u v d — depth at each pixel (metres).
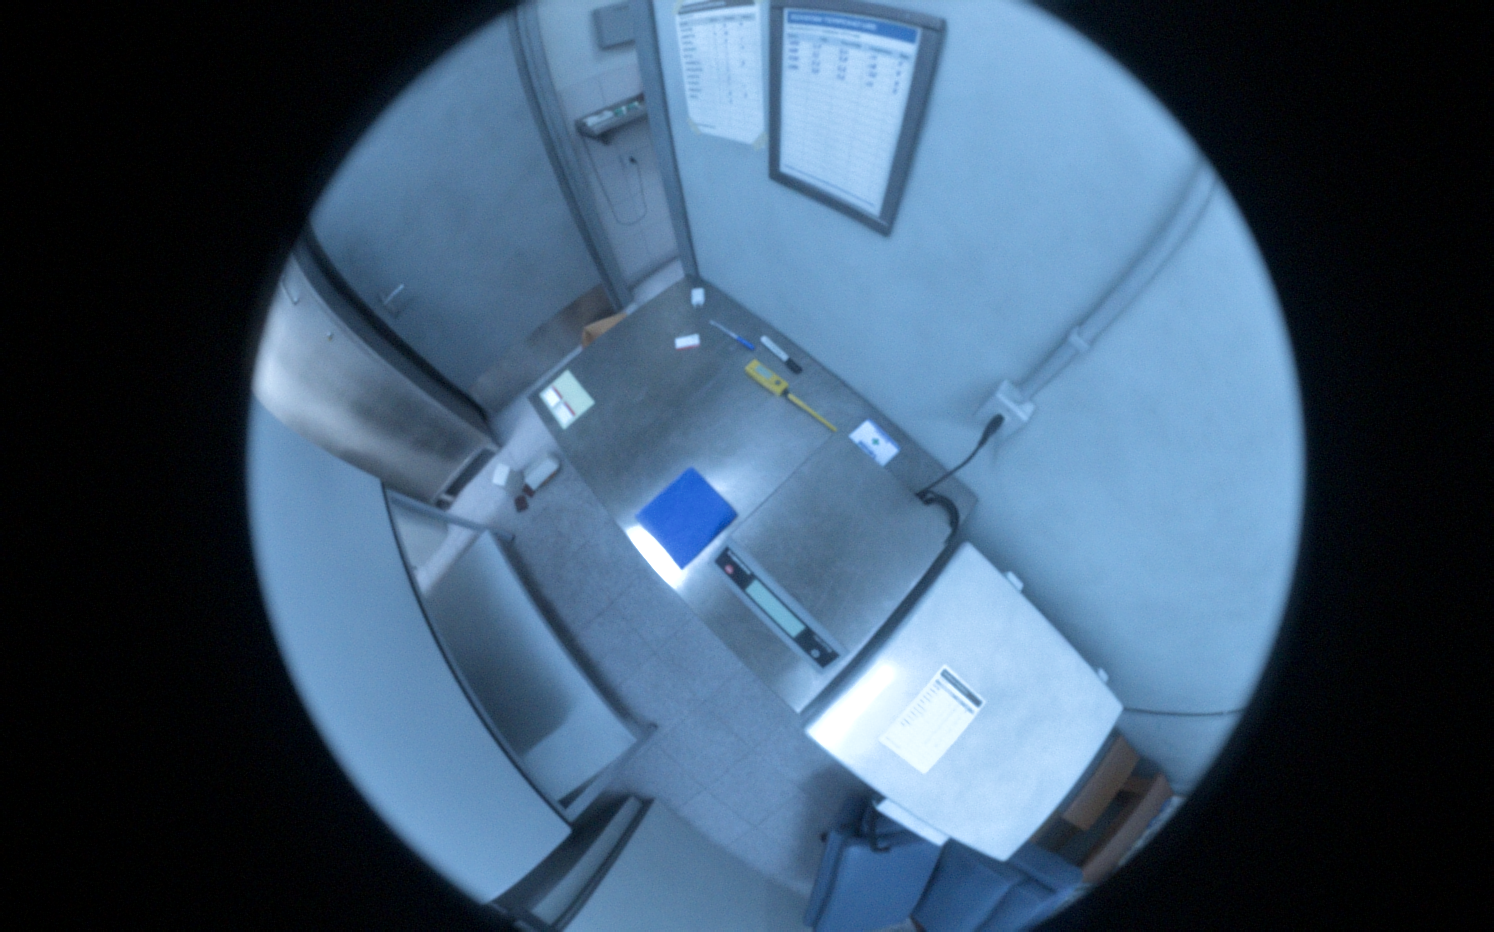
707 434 0.783
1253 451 0.167
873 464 0.656
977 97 0.213
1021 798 0.512
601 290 1.766
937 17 0.139
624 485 0.741
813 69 0.291
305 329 0.406
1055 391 0.422
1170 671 0.446
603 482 0.743
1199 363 0.210
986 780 0.544
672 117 0.511
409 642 0.527
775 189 0.527
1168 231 0.152
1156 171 0.123
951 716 0.607
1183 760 0.394
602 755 1.045
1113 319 0.286
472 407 1.571
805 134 0.394
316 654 0.203
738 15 0.245
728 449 0.772
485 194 0.909
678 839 0.979
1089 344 0.321
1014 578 0.717
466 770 0.400
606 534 1.572
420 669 0.504
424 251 0.861
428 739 0.374
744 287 0.843
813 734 0.603
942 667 0.645
